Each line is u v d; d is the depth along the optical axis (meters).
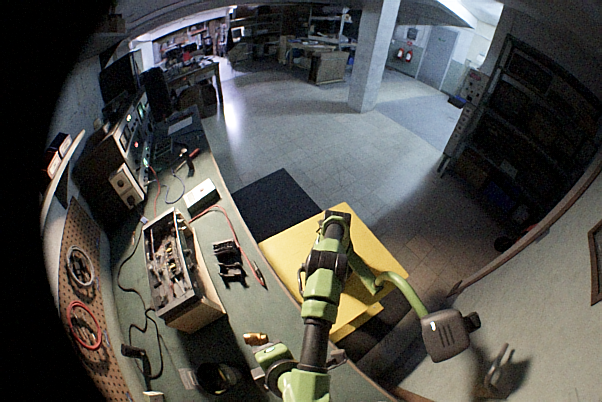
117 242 0.406
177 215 0.448
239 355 0.376
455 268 1.624
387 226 1.801
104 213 0.363
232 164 1.970
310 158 2.206
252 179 1.883
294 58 4.286
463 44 3.818
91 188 0.262
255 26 4.673
